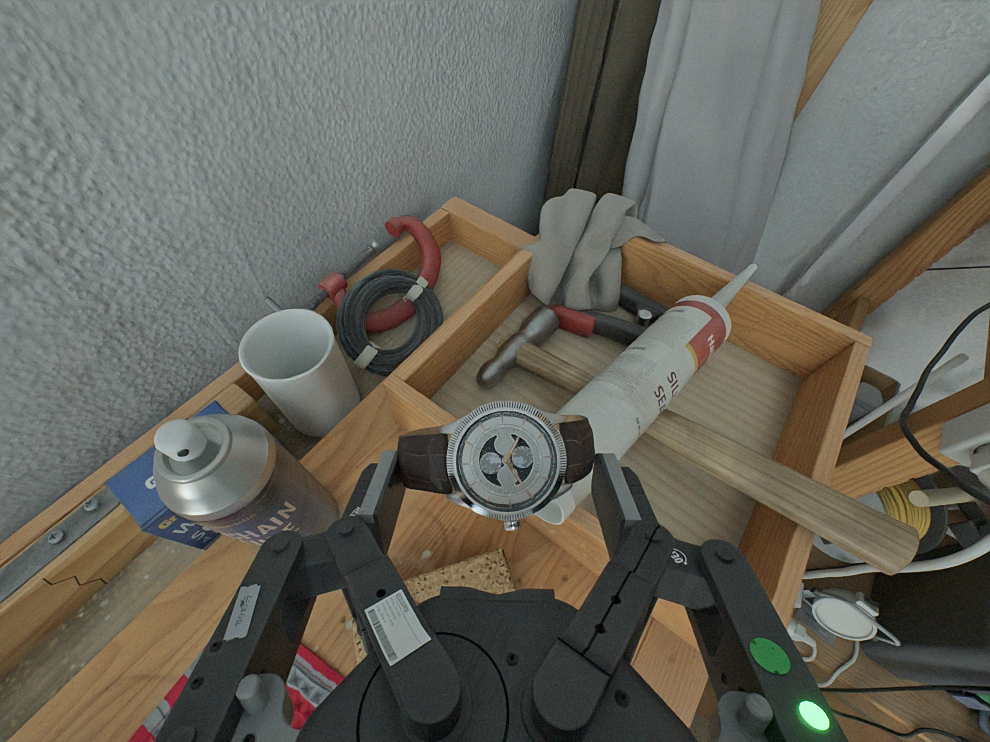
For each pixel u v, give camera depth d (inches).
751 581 4.31
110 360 13.11
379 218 19.55
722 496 13.25
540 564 12.30
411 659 3.41
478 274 21.06
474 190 25.05
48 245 10.40
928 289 28.58
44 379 11.84
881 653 31.48
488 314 14.94
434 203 22.39
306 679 10.58
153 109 10.59
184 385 15.79
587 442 5.92
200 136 11.71
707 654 4.42
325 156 15.38
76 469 14.00
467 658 3.72
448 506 13.10
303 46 12.66
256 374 12.49
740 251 24.05
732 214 22.98
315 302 16.54
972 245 25.73
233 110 12.02
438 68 17.62
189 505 7.37
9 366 11.02
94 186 10.54
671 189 22.02
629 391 10.31
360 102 15.37
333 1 12.71
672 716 3.34
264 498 8.22
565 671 3.31
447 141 20.54
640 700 3.41
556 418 5.69
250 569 4.54
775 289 34.86
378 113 16.28
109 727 10.04
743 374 15.77
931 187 25.08
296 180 14.93
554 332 16.54
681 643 11.36
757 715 3.28
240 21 11.04
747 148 20.98
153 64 10.12
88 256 11.18
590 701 3.12
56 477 13.61
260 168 13.60
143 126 10.62
